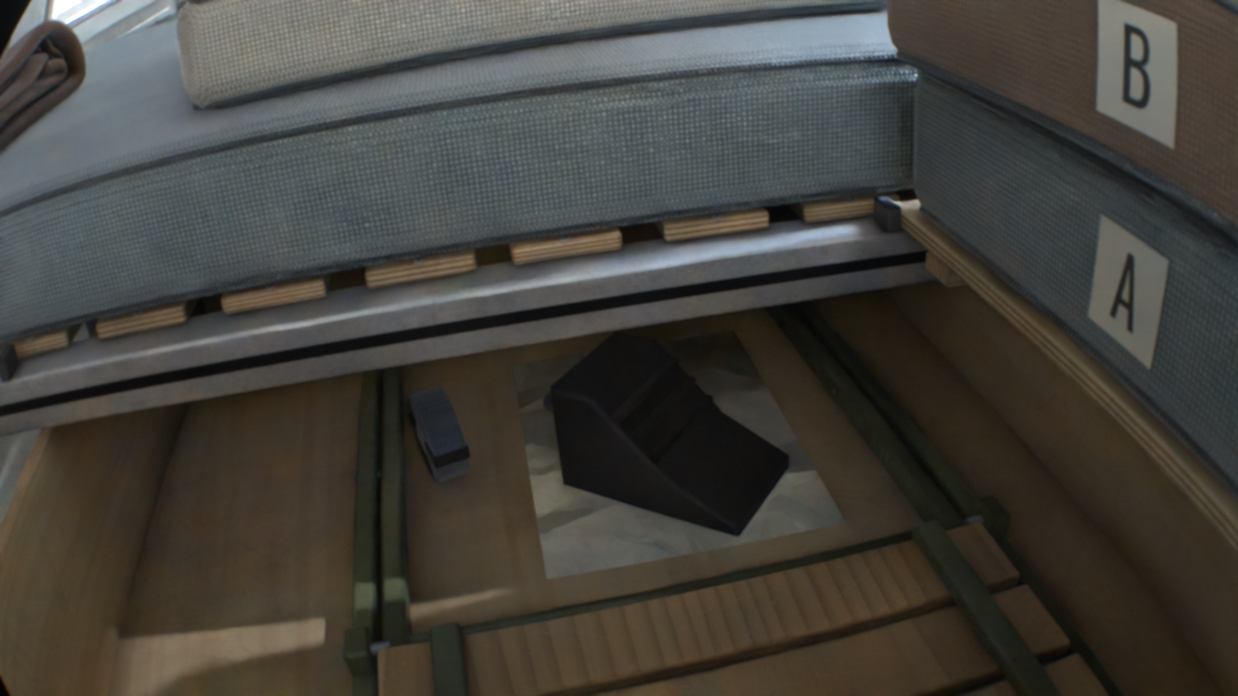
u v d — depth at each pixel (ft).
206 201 1.681
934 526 1.888
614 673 1.672
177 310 1.787
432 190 1.773
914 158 1.845
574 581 2.065
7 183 1.711
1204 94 0.907
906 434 2.324
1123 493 1.935
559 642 1.748
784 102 1.829
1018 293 1.580
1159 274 1.129
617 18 1.989
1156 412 1.198
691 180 1.870
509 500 2.331
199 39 1.708
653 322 1.928
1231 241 0.996
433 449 2.276
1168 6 0.922
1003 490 2.209
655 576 2.062
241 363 1.781
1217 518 1.049
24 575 1.488
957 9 1.416
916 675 1.601
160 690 1.785
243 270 1.768
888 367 2.742
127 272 1.705
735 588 1.842
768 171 1.893
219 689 1.800
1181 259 1.078
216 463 2.543
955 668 1.603
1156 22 0.953
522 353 2.968
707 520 2.165
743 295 1.939
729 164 1.870
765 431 2.509
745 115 1.827
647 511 2.258
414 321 1.820
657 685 1.641
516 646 1.744
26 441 3.721
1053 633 1.639
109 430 2.143
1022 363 2.327
